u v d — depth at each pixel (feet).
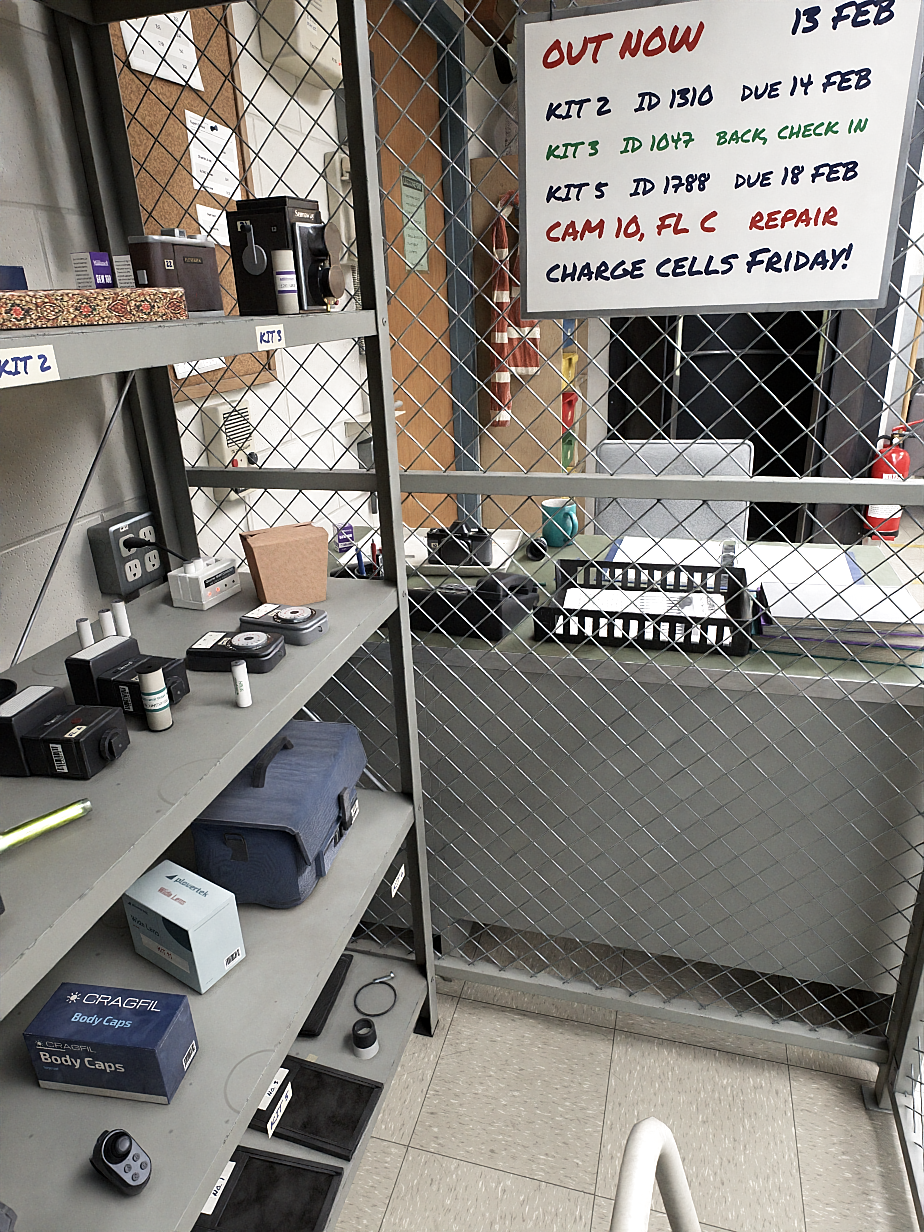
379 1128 4.342
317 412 5.971
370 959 4.867
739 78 2.766
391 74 7.520
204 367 4.481
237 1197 3.566
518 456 10.410
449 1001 5.107
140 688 2.535
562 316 3.217
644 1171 1.581
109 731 2.351
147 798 2.230
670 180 2.936
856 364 10.499
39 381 1.523
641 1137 1.650
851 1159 4.087
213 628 3.394
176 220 4.184
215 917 3.107
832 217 2.842
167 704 2.574
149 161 3.954
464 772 4.311
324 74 5.288
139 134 3.872
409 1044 4.824
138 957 3.320
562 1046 4.768
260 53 4.913
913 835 3.973
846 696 3.574
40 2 3.019
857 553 5.505
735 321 12.972
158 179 4.027
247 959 3.286
